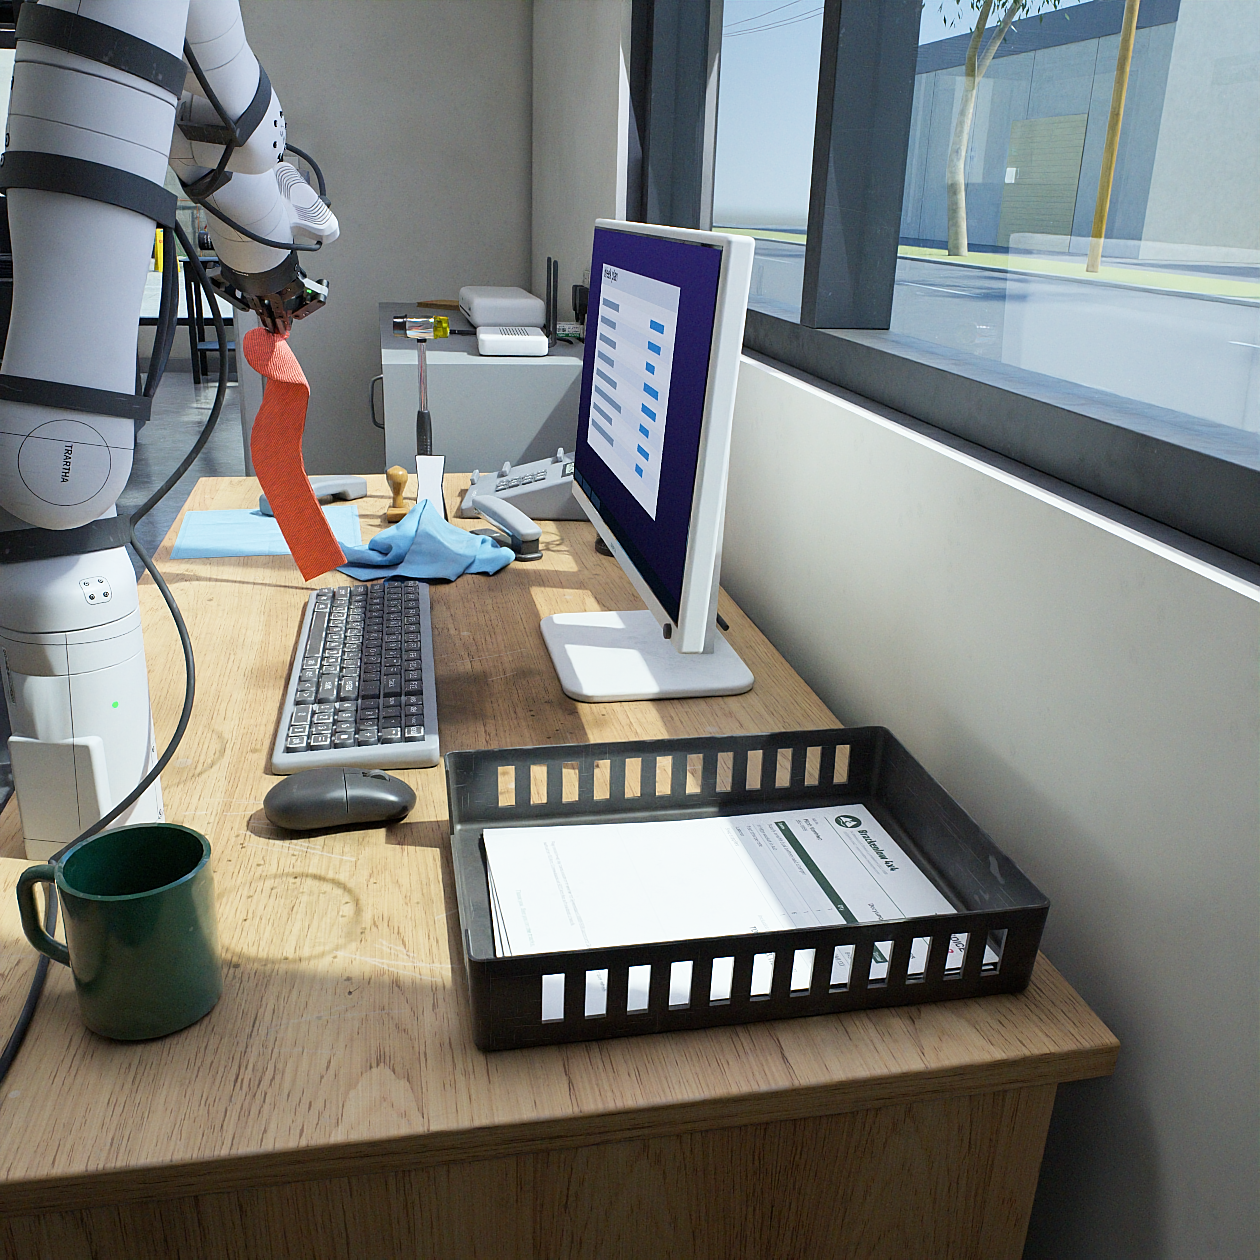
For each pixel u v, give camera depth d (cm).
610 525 118.6
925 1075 65.0
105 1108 59.9
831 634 115.3
